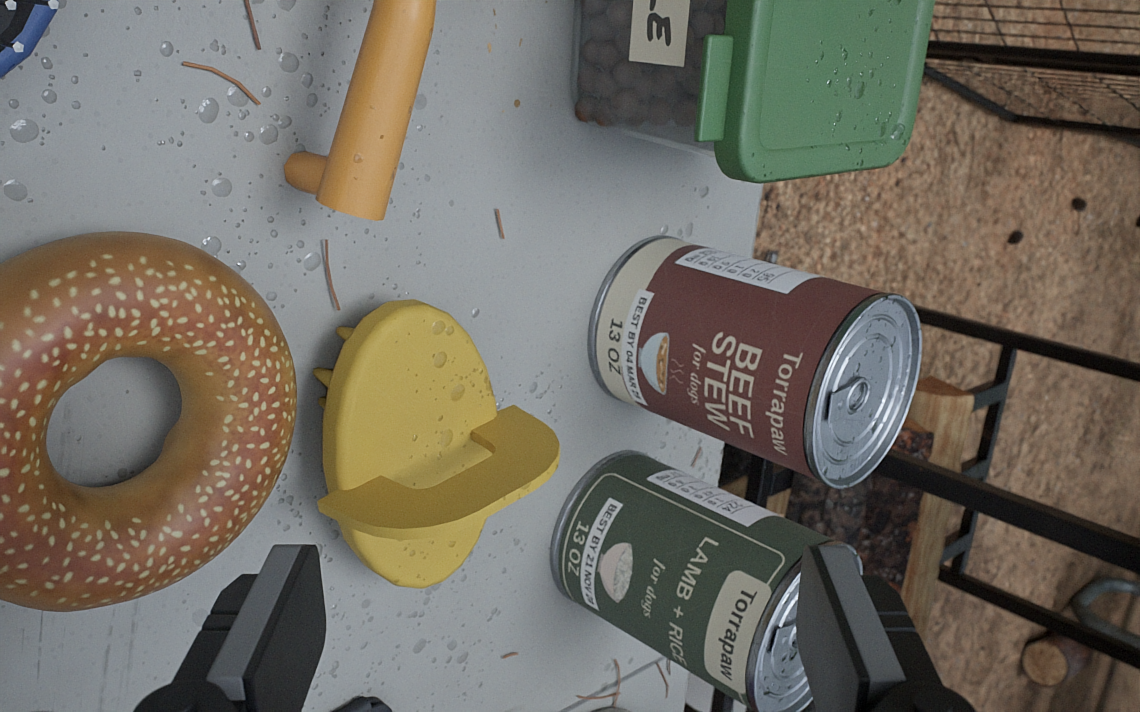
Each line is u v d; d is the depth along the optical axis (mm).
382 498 321
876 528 1243
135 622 314
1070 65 1692
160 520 276
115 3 260
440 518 309
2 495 239
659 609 409
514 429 356
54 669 300
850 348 367
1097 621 3971
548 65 370
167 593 319
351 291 337
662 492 433
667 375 401
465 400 352
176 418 305
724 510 418
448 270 364
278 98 299
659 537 416
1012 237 2622
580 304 419
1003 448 3061
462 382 348
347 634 378
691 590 399
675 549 409
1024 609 1610
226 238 300
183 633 328
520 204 380
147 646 320
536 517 437
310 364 333
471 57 345
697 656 400
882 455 404
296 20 296
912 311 386
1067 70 1711
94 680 310
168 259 260
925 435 1205
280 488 339
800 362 359
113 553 266
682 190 445
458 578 413
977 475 1599
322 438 329
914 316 389
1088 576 4269
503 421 362
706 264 408
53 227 265
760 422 374
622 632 510
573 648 484
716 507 420
